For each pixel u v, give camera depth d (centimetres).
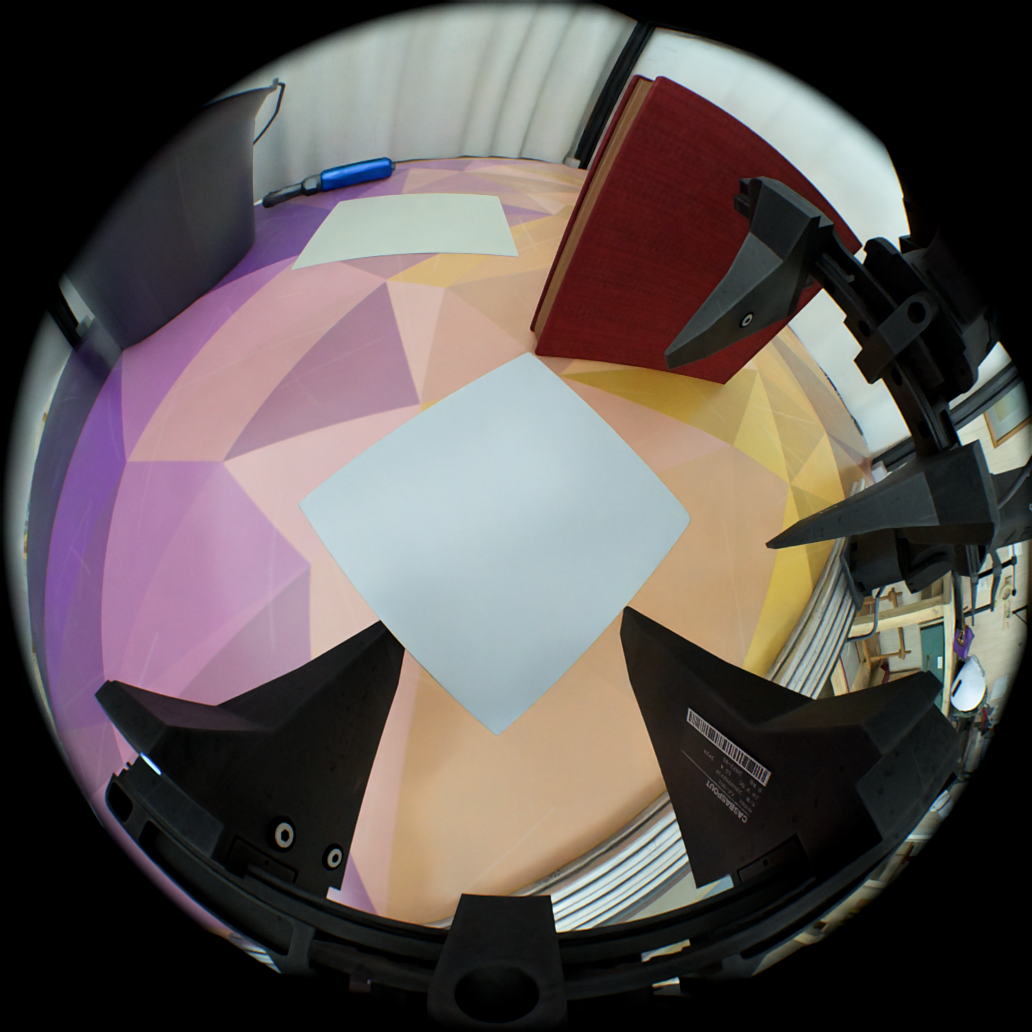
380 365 19.2
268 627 13.2
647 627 7.8
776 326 18.5
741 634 19.1
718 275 14.7
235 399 16.1
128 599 10.1
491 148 41.3
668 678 6.3
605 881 10.2
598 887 10.0
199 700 10.4
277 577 14.1
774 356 33.9
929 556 11.5
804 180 5.7
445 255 24.5
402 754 12.9
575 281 15.9
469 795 12.9
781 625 20.2
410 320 20.9
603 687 16.2
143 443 13.1
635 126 6.2
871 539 19.3
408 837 11.1
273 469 15.7
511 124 35.4
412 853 10.8
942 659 37.9
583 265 14.7
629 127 6.6
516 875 11.2
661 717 6.5
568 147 44.7
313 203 26.0
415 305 21.5
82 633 6.7
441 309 21.9
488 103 27.6
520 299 24.0
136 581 10.7
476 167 37.9
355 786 5.3
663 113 5.1
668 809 12.8
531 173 40.7
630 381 23.5
